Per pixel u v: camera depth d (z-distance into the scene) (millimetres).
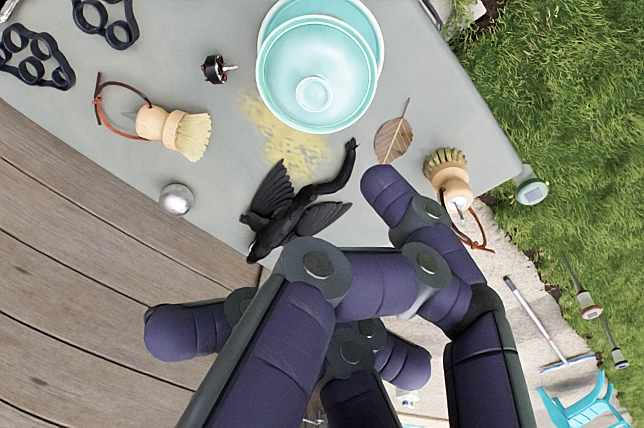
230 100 357
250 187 443
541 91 1060
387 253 107
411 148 396
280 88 265
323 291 85
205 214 480
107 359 534
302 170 422
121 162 416
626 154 1224
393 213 139
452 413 90
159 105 361
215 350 118
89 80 338
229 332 117
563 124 1131
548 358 2589
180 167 421
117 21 292
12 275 473
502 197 1389
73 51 314
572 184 1298
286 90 265
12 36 294
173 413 570
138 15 293
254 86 346
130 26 289
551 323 2170
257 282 874
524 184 900
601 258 1669
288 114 287
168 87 346
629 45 901
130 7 284
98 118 357
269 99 288
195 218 486
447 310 109
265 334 70
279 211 458
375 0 287
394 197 140
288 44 246
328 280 88
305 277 85
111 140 393
